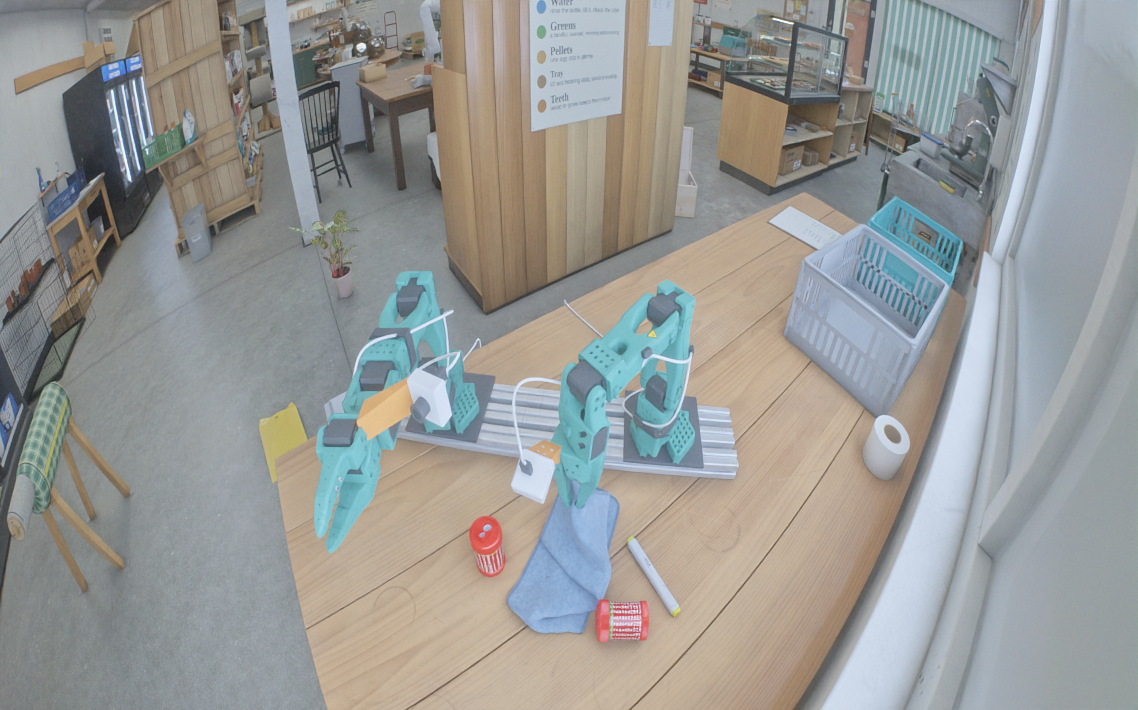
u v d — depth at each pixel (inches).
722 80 258.66
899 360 28.33
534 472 17.51
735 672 19.51
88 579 40.45
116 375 77.72
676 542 25.00
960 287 70.61
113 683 31.50
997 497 12.33
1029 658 35.93
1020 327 23.74
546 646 20.82
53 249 90.46
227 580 49.82
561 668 20.04
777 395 33.36
